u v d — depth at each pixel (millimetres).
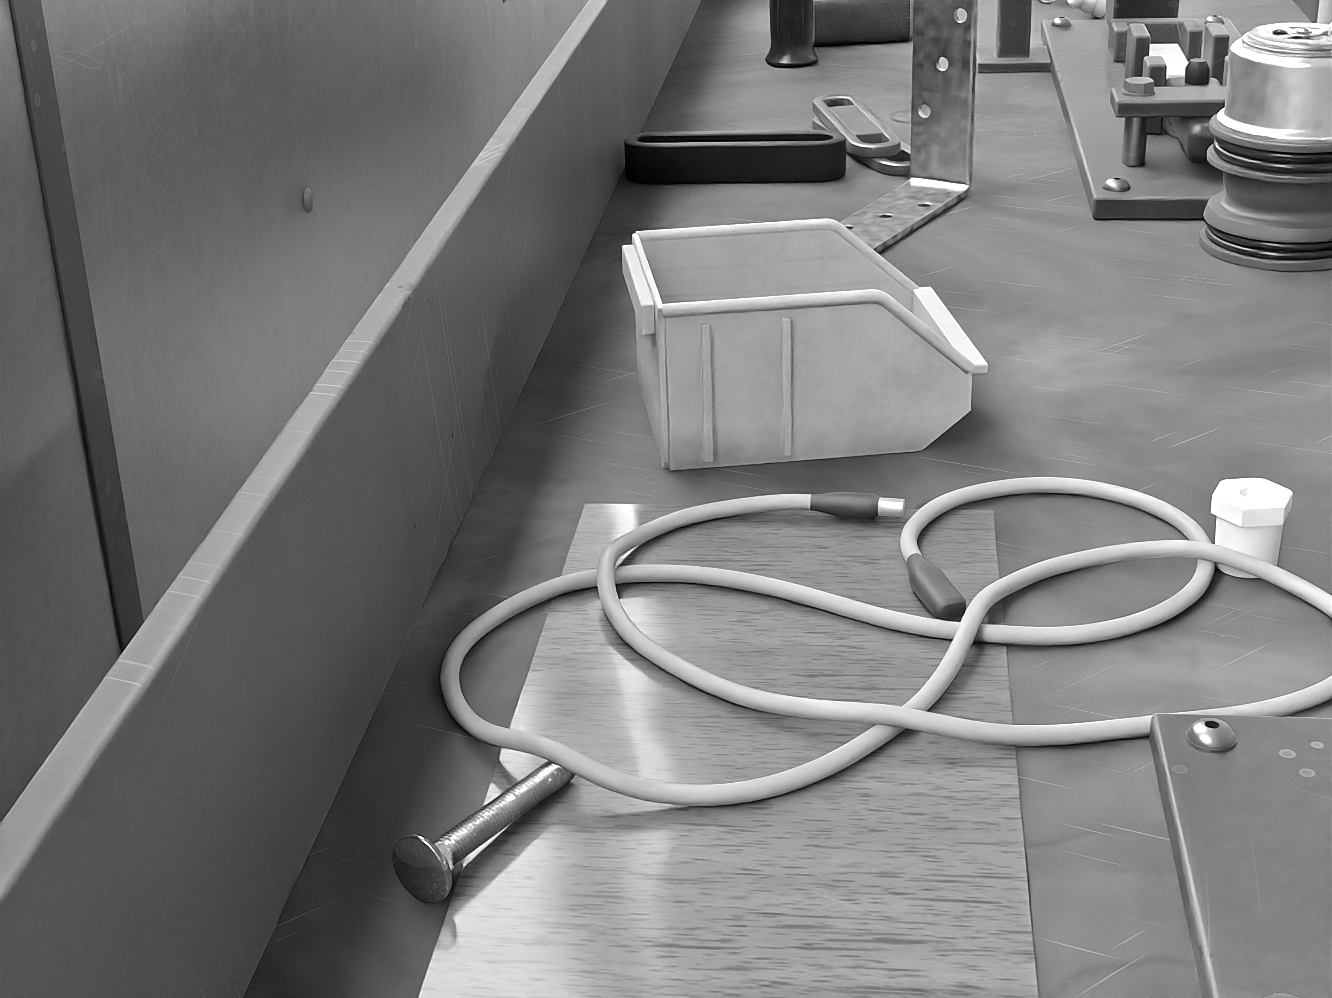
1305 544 781
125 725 461
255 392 1030
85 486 814
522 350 949
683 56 1594
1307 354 963
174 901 495
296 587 592
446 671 699
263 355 1042
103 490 829
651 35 1428
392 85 1300
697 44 1632
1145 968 550
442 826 624
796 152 1249
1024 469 853
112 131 836
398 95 1316
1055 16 1685
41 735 776
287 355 1084
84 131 807
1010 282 1073
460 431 815
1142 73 1349
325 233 1152
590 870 598
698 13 1745
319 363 1145
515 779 644
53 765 441
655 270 931
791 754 652
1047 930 567
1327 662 698
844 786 634
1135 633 721
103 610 835
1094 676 694
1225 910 553
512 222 919
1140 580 758
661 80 1494
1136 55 1344
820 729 665
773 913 576
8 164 738
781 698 668
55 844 423
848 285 946
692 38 1653
